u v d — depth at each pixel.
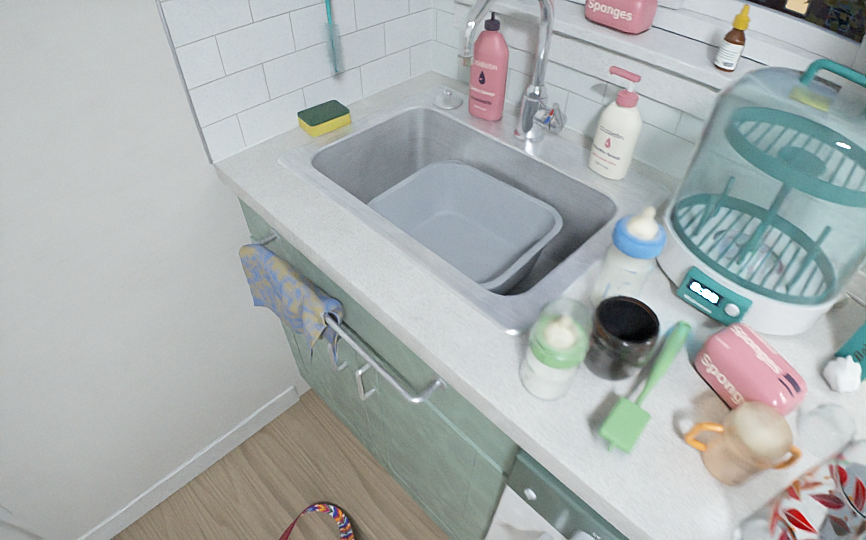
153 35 0.703
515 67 0.991
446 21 1.061
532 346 0.503
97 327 0.898
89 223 0.786
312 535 1.254
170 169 0.846
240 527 1.265
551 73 0.935
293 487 1.346
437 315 0.633
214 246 1.006
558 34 0.870
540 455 0.521
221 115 0.856
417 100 1.057
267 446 1.433
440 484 0.963
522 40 0.935
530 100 0.873
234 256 1.059
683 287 0.620
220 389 1.258
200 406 1.236
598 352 0.522
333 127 0.968
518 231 0.972
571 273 0.681
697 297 0.610
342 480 1.362
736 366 0.499
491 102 0.958
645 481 0.476
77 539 1.138
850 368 0.522
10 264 0.717
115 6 0.641
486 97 0.955
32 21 0.572
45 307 0.798
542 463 0.527
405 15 1.029
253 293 0.946
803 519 0.326
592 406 0.539
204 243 0.984
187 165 0.866
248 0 0.774
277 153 0.915
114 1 0.636
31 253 0.735
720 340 0.520
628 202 0.796
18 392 0.834
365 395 0.945
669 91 0.773
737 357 0.502
